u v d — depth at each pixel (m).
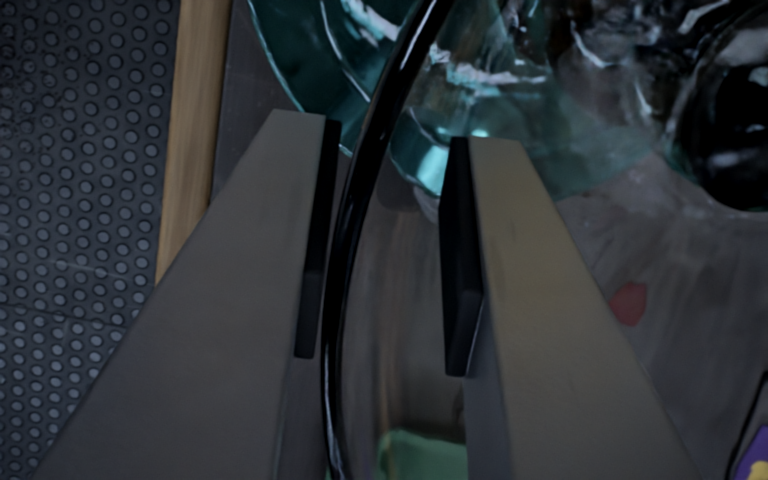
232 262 0.097
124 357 0.083
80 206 1.534
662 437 0.084
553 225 0.111
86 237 1.554
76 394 1.667
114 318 1.605
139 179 1.509
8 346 1.641
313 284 0.100
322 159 0.118
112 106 1.468
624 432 0.084
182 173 0.491
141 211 1.529
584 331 0.095
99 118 1.477
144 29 1.420
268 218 0.105
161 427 0.077
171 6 1.405
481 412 0.094
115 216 1.536
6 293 1.603
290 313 0.091
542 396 0.086
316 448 0.547
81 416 0.077
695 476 0.080
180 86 0.475
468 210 0.113
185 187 0.494
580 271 0.104
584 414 0.085
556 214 0.113
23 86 1.467
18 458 1.727
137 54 1.435
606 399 0.087
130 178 1.510
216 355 0.085
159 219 1.532
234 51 0.466
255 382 0.083
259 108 0.475
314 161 0.116
